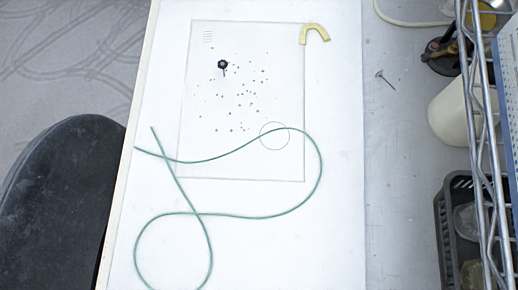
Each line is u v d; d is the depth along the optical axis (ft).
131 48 5.914
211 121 2.506
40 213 2.372
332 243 2.261
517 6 2.601
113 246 2.257
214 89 2.580
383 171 2.418
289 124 2.498
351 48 2.679
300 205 2.333
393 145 2.472
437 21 2.735
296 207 2.320
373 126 2.514
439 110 2.375
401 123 2.520
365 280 2.197
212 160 2.423
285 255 2.241
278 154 2.434
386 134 2.496
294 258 2.235
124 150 2.444
